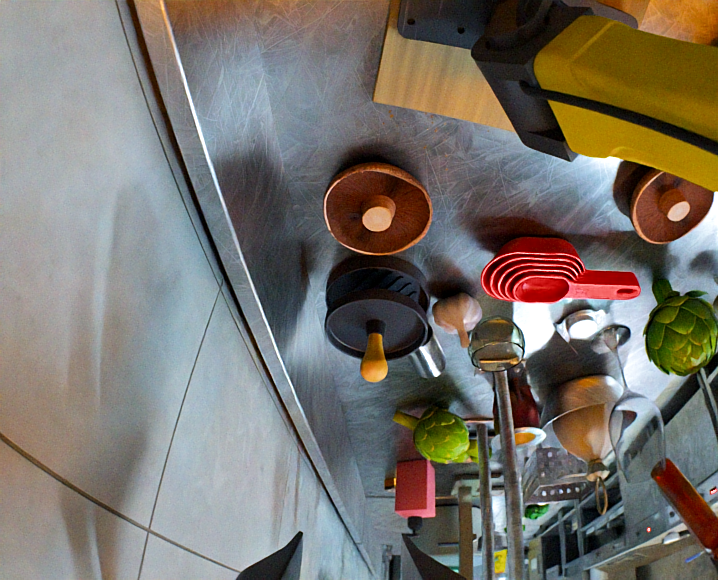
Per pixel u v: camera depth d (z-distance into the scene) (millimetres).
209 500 313
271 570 183
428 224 450
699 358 420
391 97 369
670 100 131
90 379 191
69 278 179
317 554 693
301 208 484
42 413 154
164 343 268
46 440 154
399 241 479
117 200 217
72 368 178
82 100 179
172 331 279
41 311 160
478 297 569
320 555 717
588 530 3514
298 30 340
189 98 238
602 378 676
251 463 414
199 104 250
